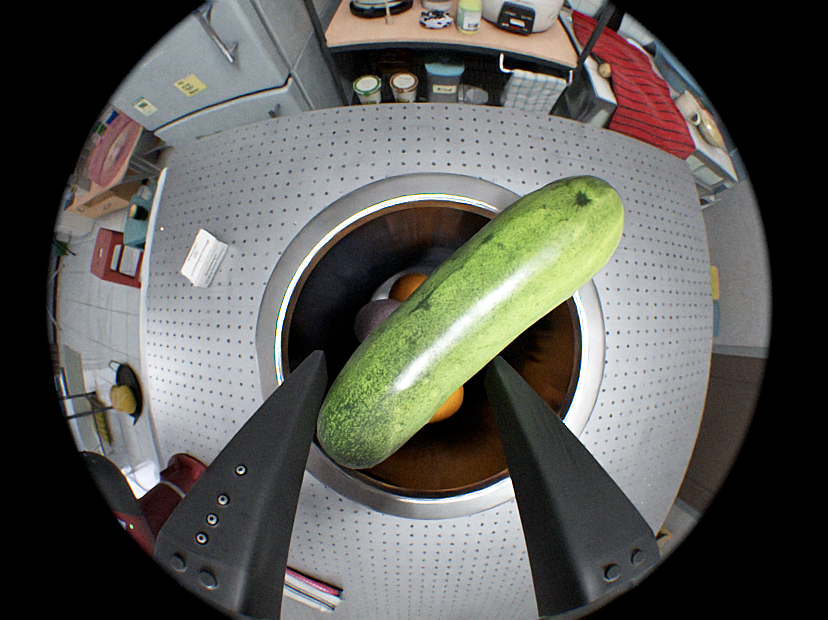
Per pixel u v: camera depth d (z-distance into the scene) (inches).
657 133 18.93
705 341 15.88
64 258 58.71
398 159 17.59
